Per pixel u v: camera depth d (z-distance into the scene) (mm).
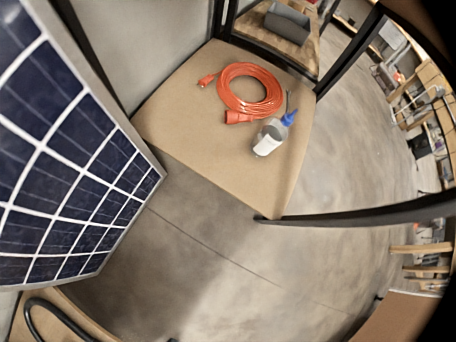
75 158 257
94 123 258
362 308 320
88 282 513
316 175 596
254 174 472
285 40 626
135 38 356
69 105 202
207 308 476
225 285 501
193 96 558
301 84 576
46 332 285
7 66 98
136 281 518
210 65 605
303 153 484
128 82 455
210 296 491
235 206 583
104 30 266
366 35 180
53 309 304
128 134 342
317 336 343
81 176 286
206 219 576
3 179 148
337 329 322
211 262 530
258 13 725
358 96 741
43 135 186
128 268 533
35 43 111
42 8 87
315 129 661
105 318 464
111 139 312
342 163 603
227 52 631
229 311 465
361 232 487
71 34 184
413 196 445
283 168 473
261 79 548
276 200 447
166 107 549
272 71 595
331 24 1184
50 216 251
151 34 391
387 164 572
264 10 752
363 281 391
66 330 300
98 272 513
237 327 437
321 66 813
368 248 449
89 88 214
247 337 414
